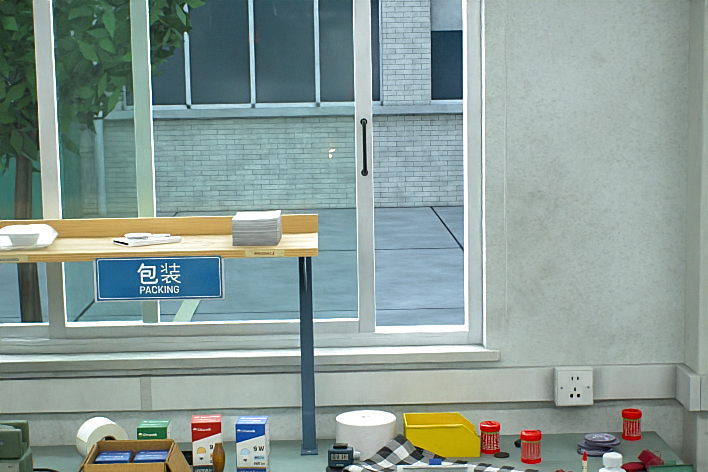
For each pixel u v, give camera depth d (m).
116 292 2.786
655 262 3.149
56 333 3.215
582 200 3.126
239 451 2.878
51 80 3.135
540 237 3.135
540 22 3.070
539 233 3.134
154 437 2.857
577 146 3.109
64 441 3.174
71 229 3.026
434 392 3.153
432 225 14.124
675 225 3.139
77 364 3.128
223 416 3.175
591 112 3.100
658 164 3.119
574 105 3.097
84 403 3.138
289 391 3.145
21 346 3.208
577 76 3.088
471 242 3.199
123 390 3.136
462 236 13.215
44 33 3.121
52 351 3.211
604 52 3.082
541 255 3.141
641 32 3.078
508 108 3.094
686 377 3.067
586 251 3.142
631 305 3.162
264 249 2.782
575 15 3.070
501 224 3.129
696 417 3.083
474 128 3.163
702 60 2.975
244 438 2.873
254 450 2.876
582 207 3.128
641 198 3.129
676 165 3.120
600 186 3.123
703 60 2.972
